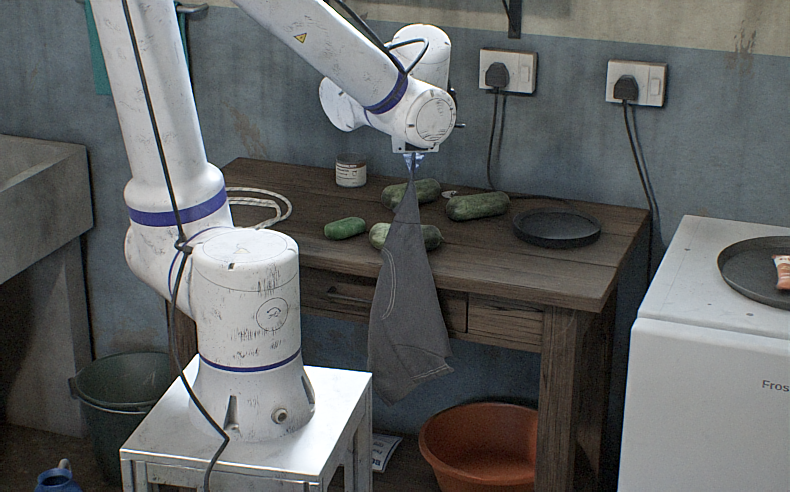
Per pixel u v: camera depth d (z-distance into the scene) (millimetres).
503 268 2524
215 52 3081
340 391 2116
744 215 2785
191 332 2809
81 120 3289
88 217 3316
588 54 2771
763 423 2259
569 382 2534
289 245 1953
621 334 2992
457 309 2564
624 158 2830
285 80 3045
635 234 2695
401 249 2495
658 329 2269
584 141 2847
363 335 3240
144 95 1928
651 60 2729
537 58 2813
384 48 1977
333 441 1972
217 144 3176
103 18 1883
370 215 2782
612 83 2742
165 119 1951
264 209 2810
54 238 3187
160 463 1945
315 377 2160
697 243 2621
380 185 2957
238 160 3113
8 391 3550
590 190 2886
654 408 2322
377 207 2826
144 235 2035
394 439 3061
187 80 1971
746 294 2373
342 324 3249
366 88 2004
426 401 3249
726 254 2538
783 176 2725
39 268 3348
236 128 3140
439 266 2531
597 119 2818
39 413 3541
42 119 3330
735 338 2236
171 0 1915
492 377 3155
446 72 2243
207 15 3052
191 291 1959
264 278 1893
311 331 3289
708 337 2242
